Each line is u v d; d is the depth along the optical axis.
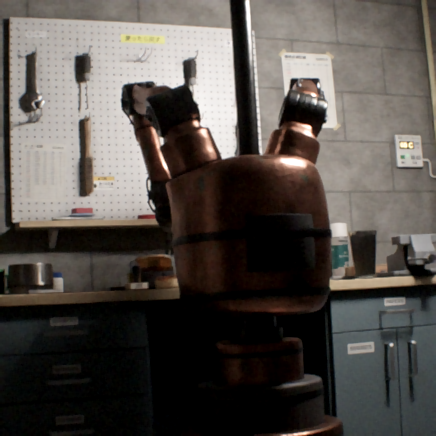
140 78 2.971
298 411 1.933
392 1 3.430
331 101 3.265
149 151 2.327
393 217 3.312
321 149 3.227
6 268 2.752
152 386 2.882
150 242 2.943
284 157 1.976
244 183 1.920
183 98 2.054
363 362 2.542
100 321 2.266
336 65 3.294
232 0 2.120
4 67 2.819
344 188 3.245
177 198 2.036
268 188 1.922
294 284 1.921
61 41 2.880
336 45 3.304
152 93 2.130
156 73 2.995
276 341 1.987
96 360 2.250
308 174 1.987
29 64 2.831
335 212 3.219
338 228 3.096
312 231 1.950
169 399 2.899
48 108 2.840
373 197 3.288
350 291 2.551
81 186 2.853
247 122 2.082
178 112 2.049
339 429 1.976
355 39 3.340
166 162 2.078
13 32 2.821
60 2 2.915
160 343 2.909
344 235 3.098
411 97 3.408
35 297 2.190
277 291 1.905
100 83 2.916
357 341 2.542
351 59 3.322
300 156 2.126
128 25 2.976
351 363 2.527
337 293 2.534
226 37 3.111
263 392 1.914
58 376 2.208
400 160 3.332
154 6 3.043
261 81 3.166
